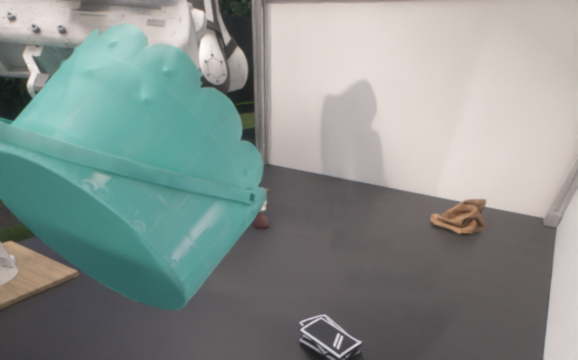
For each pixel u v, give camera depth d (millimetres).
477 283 806
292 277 797
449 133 1162
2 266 713
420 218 1113
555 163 1066
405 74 1137
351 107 1272
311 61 1259
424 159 1241
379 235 997
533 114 1032
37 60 290
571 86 964
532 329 676
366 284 785
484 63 1028
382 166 1328
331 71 1243
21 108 5269
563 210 1086
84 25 291
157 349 597
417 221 1092
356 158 1361
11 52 303
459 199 1253
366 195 1273
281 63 1315
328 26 1176
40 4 301
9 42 289
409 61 1114
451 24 1020
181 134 237
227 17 8489
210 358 584
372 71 1179
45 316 657
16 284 716
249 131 3958
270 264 842
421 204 1218
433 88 1119
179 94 236
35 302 691
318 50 1229
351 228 1030
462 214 1044
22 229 2958
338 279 797
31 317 654
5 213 3209
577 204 927
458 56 1048
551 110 1009
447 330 664
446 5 1004
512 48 982
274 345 614
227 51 945
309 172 1487
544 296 772
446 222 1069
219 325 653
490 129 1101
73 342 603
